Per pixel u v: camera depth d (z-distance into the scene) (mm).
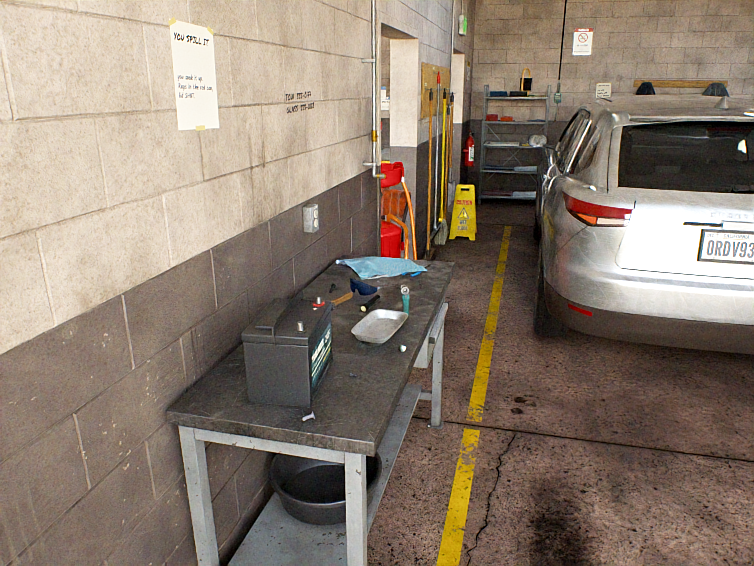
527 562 2091
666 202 2881
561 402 3167
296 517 1996
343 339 1877
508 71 8262
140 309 1379
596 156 3211
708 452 2718
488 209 8210
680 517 2305
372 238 3493
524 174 8663
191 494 1556
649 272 2944
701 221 2827
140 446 1417
